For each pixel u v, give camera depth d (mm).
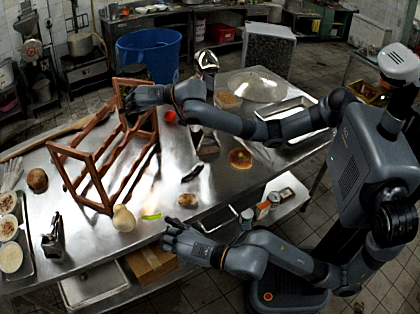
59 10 2455
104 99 2842
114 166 1013
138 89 752
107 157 1047
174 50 2176
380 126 531
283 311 1106
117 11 2561
